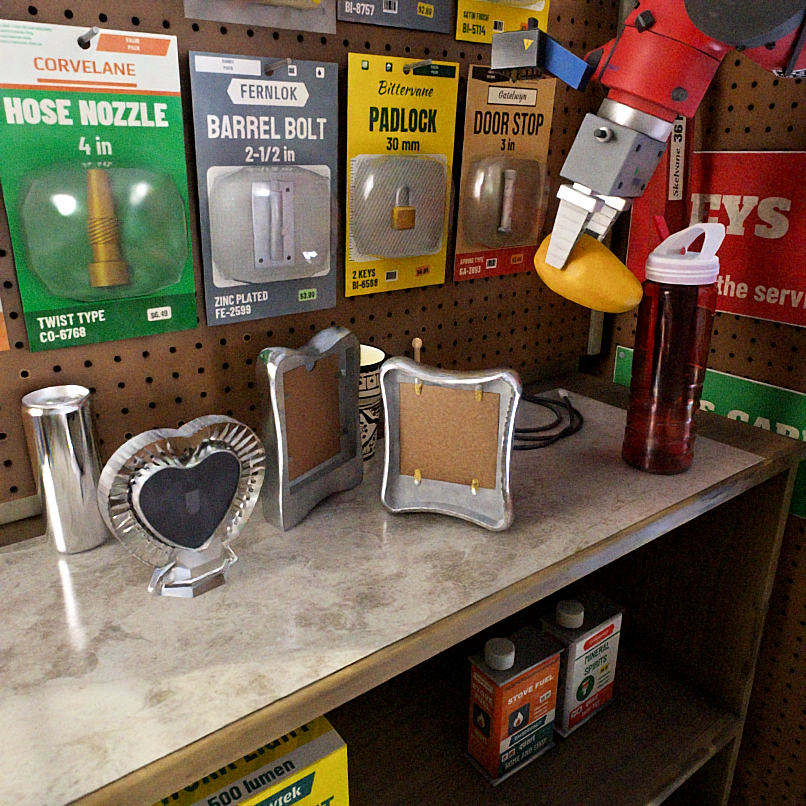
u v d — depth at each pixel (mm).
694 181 897
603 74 594
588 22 859
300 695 427
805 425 843
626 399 936
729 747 945
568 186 594
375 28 690
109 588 529
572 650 850
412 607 507
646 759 859
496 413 580
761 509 841
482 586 531
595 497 668
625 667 1012
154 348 642
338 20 664
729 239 875
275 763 592
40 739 393
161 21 573
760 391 880
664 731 900
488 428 587
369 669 455
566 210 605
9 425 585
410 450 619
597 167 578
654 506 651
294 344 730
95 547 581
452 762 855
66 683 435
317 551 578
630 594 1035
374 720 918
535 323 948
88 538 572
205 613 500
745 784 1018
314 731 625
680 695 960
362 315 772
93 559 567
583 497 668
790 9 426
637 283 640
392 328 803
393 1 688
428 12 715
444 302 840
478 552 576
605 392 963
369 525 618
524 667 797
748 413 899
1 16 509
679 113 586
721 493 698
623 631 1061
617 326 1044
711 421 859
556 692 846
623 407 906
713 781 978
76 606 508
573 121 889
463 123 785
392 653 465
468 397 584
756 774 999
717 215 881
